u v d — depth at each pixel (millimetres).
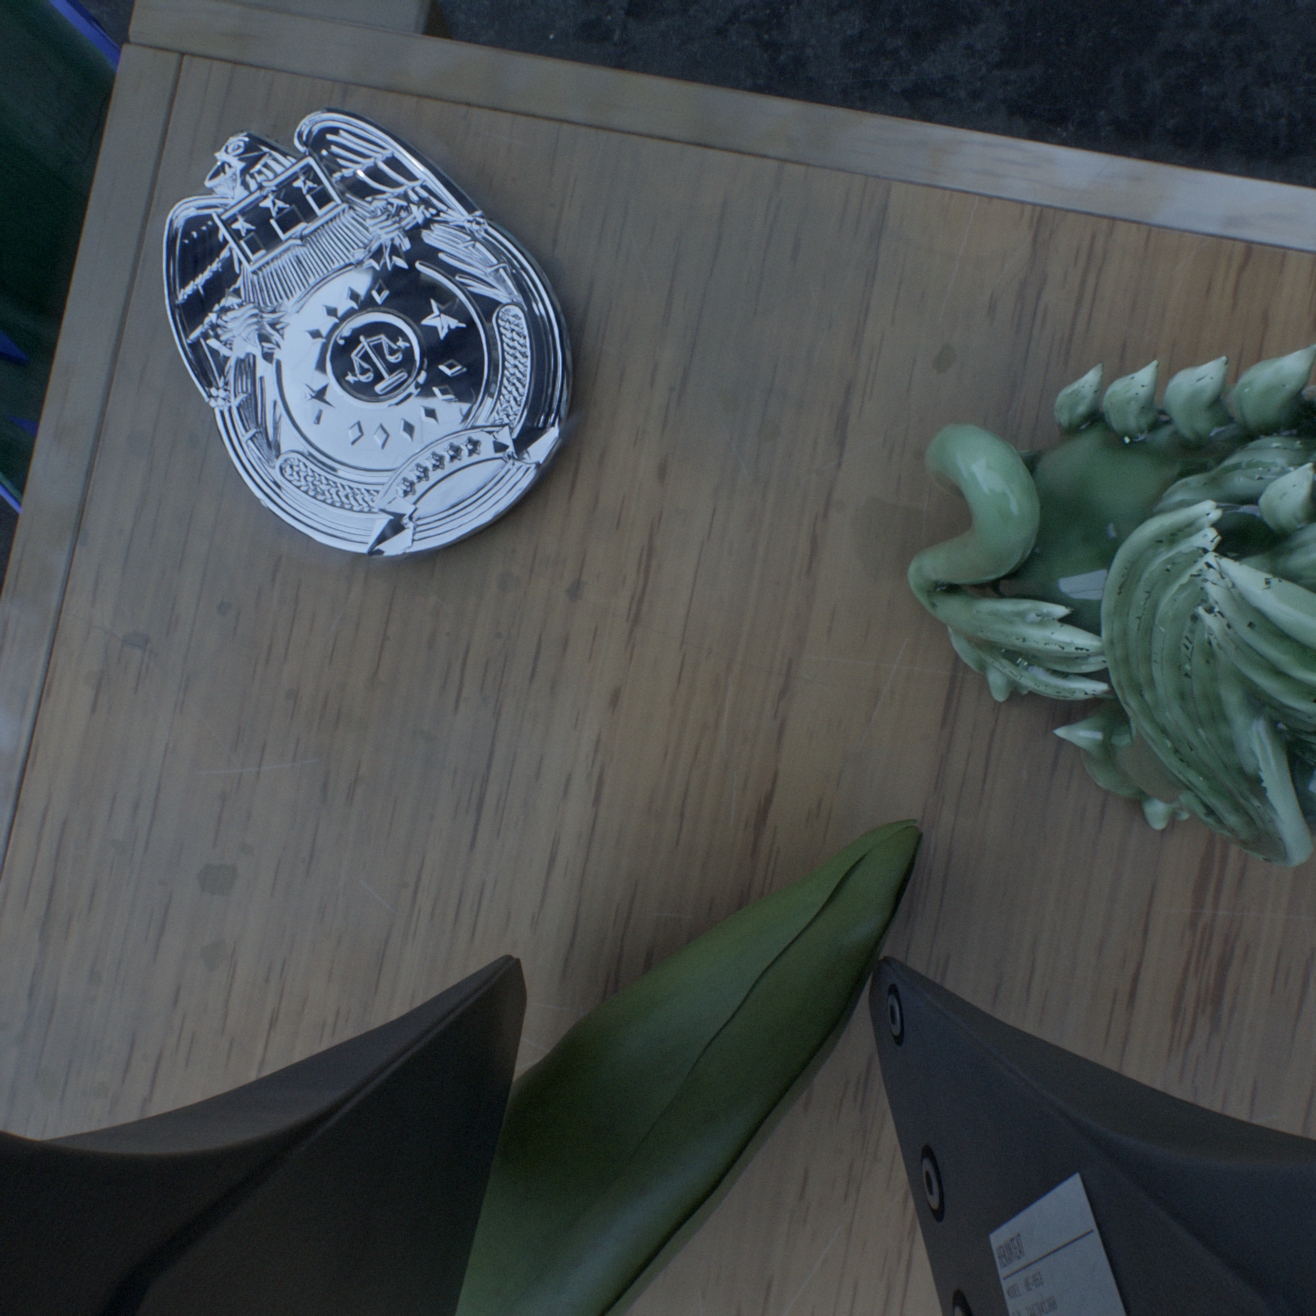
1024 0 775
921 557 138
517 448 146
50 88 499
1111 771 140
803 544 150
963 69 776
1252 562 89
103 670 155
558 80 154
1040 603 117
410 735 152
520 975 136
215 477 155
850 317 151
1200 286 148
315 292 147
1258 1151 57
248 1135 62
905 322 150
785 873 148
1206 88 766
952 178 151
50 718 155
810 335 151
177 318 149
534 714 151
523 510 152
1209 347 148
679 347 152
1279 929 144
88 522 156
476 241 146
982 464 104
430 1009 103
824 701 149
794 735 149
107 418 156
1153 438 112
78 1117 153
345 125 149
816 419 151
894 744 148
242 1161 59
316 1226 68
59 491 156
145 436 156
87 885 154
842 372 151
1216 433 101
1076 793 147
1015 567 113
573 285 153
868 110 779
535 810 151
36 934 154
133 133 158
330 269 147
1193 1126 66
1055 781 147
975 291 150
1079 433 124
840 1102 147
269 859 152
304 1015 151
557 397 147
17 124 501
